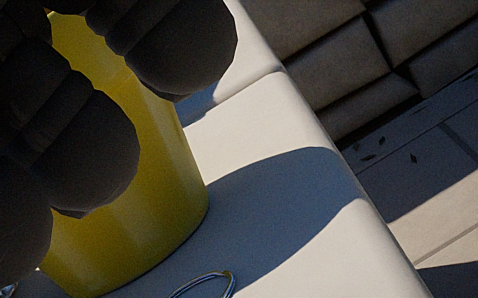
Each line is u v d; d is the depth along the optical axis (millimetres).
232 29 133
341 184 367
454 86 1951
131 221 383
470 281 1339
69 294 408
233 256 362
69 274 394
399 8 1935
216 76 133
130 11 128
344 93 1966
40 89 121
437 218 1541
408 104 2039
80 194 124
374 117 1996
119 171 125
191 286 358
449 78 1976
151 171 385
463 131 1756
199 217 404
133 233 385
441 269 1407
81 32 359
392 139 1898
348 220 336
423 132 1852
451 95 1921
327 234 335
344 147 2031
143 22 128
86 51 360
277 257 341
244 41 633
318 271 316
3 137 122
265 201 390
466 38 1960
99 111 124
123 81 373
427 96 1985
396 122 1958
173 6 129
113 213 380
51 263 393
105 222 380
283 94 498
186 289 358
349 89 1964
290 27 1923
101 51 363
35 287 451
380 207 1683
